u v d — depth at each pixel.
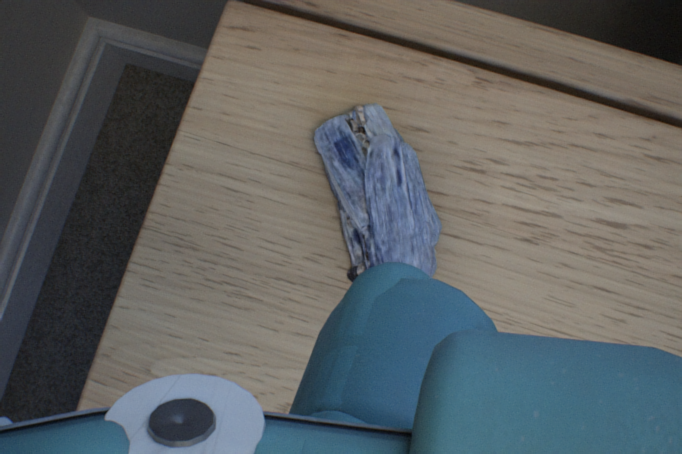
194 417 0.090
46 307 1.263
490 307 0.444
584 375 0.086
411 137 0.462
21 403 1.246
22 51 1.110
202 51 1.189
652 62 0.456
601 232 0.442
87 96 1.240
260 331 0.457
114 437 0.088
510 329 0.441
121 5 1.133
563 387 0.085
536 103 0.457
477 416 0.084
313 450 0.088
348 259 0.457
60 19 1.162
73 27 1.193
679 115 0.451
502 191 0.452
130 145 1.284
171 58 1.224
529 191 0.450
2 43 1.070
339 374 0.130
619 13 0.735
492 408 0.084
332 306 0.454
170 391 0.094
